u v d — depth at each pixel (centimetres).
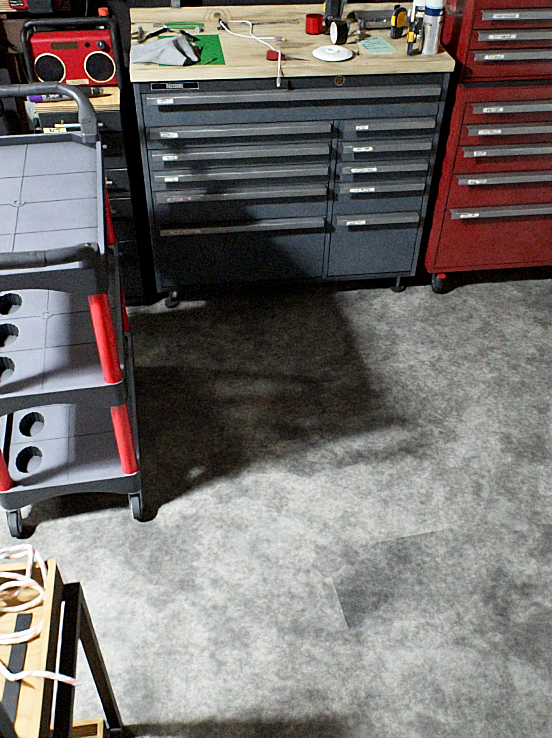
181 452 234.4
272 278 285.8
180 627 189.4
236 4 270.0
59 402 180.8
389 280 308.4
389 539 210.9
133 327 281.6
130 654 183.7
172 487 223.7
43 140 205.5
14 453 212.5
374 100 243.0
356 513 217.6
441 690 178.4
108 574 200.7
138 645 185.5
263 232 271.2
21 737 108.4
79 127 236.9
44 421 225.7
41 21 229.9
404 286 305.4
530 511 219.4
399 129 251.2
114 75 239.1
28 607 123.4
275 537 210.7
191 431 241.3
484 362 270.0
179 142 243.4
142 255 293.5
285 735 169.8
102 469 208.5
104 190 191.8
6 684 113.9
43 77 236.4
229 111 238.7
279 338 278.3
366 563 204.8
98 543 208.1
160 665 181.7
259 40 246.9
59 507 217.3
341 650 185.5
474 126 249.4
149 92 230.8
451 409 251.3
